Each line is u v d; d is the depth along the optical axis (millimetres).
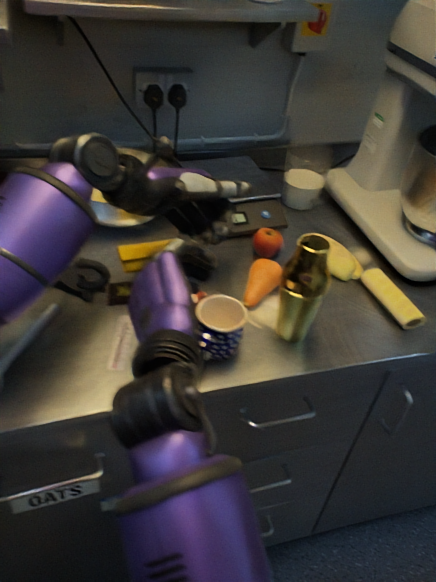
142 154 1239
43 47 1131
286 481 1075
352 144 1491
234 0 1048
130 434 539
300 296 828
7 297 653
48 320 903
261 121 1391
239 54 1256
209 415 894
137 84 1192
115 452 885
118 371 841
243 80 1301
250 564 479
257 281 983
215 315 892
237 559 471
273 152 1431
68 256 710
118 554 1158
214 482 489
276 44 1266
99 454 870
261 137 1408
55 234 680
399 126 1195
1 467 817
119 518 506
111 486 957
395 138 1214
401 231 1157
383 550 1546
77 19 1114
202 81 1273
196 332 648
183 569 460
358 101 1438
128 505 491
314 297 828
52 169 721
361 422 1073
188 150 1365
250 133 1406
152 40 1180
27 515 935
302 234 1204
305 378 882
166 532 469
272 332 941
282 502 1236
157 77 1194
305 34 1199
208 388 829
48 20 1101
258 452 1037
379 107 1228
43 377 821
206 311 874
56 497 924
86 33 1135
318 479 1206
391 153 1239
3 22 719
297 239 1186
